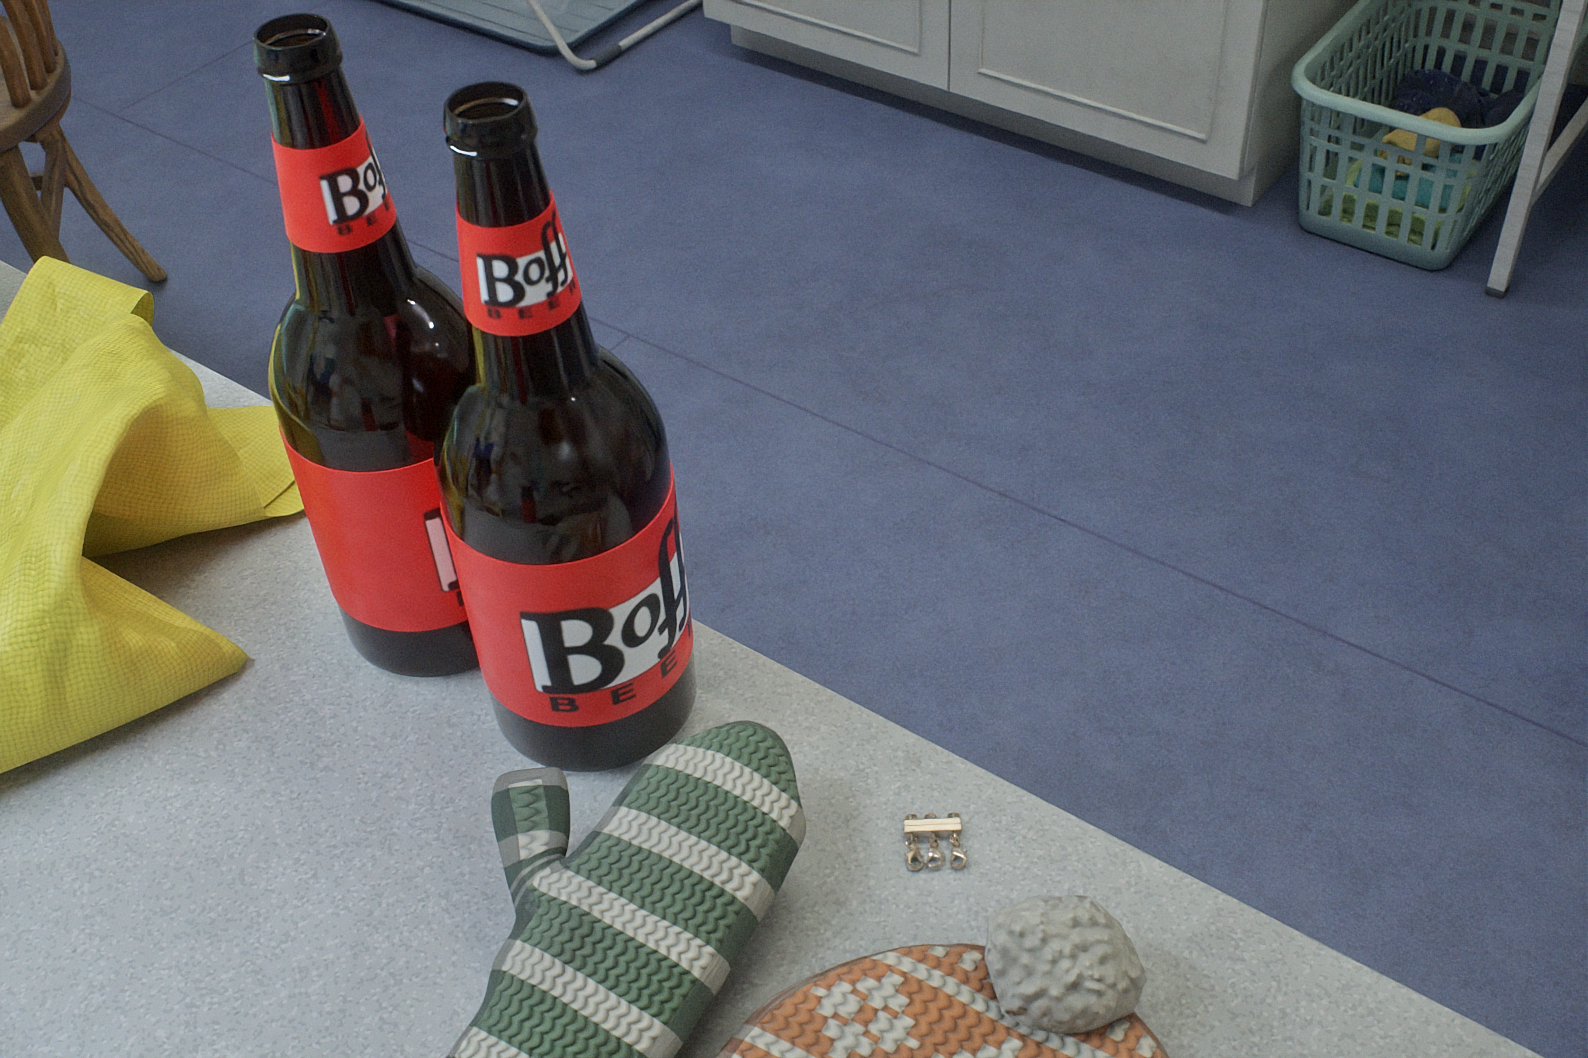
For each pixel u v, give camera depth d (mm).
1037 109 2635
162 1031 609
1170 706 1870
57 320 863
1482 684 1873
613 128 2842
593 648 634
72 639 669
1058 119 2622
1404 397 2241
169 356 799
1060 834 656
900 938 625
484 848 663
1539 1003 1584
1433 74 2695
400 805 680
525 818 617
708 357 2368
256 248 2621
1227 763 1808
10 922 646
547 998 570
